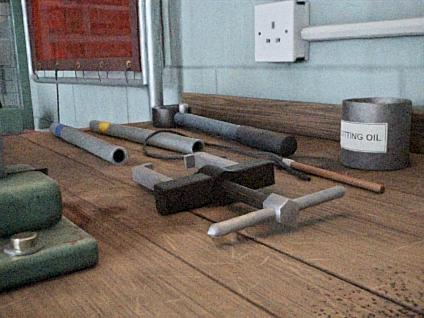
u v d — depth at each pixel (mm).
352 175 497
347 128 524
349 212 381
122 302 251
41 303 253
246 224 325
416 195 425
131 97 1250
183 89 1040
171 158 595
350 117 518
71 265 283
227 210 395
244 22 846
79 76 1528
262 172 428
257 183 427
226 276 278
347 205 399
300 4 708
